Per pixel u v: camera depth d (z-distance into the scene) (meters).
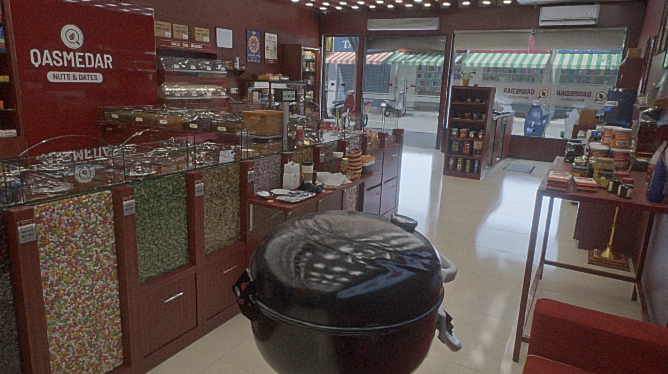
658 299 2.595
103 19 5.637
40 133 5.192
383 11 9.770
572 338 1.708
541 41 8.427
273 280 1.006
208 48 7.321
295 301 0.968
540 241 4.301
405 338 1.000
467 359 2.426
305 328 0.965
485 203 5.571
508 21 8.646
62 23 5.228
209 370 2.250
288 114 3.825
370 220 1.165
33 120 5.109
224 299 2.651
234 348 2.435
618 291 3.321
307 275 0.972
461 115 7.085
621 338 1.629
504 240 4.285
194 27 7.042
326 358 0.974
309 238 1.059
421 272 1.023
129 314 2.074
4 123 5.139
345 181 3.246
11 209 1.612
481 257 3.844
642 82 5.573
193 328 2.458
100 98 5.749
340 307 0.943
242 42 8.383
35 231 1.655
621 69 7.920
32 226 1.643
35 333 1.718
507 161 8.648
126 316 2.081
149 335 2.202
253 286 1.066
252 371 2.255
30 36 4.963
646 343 1.596
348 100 12.573
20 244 1.623
